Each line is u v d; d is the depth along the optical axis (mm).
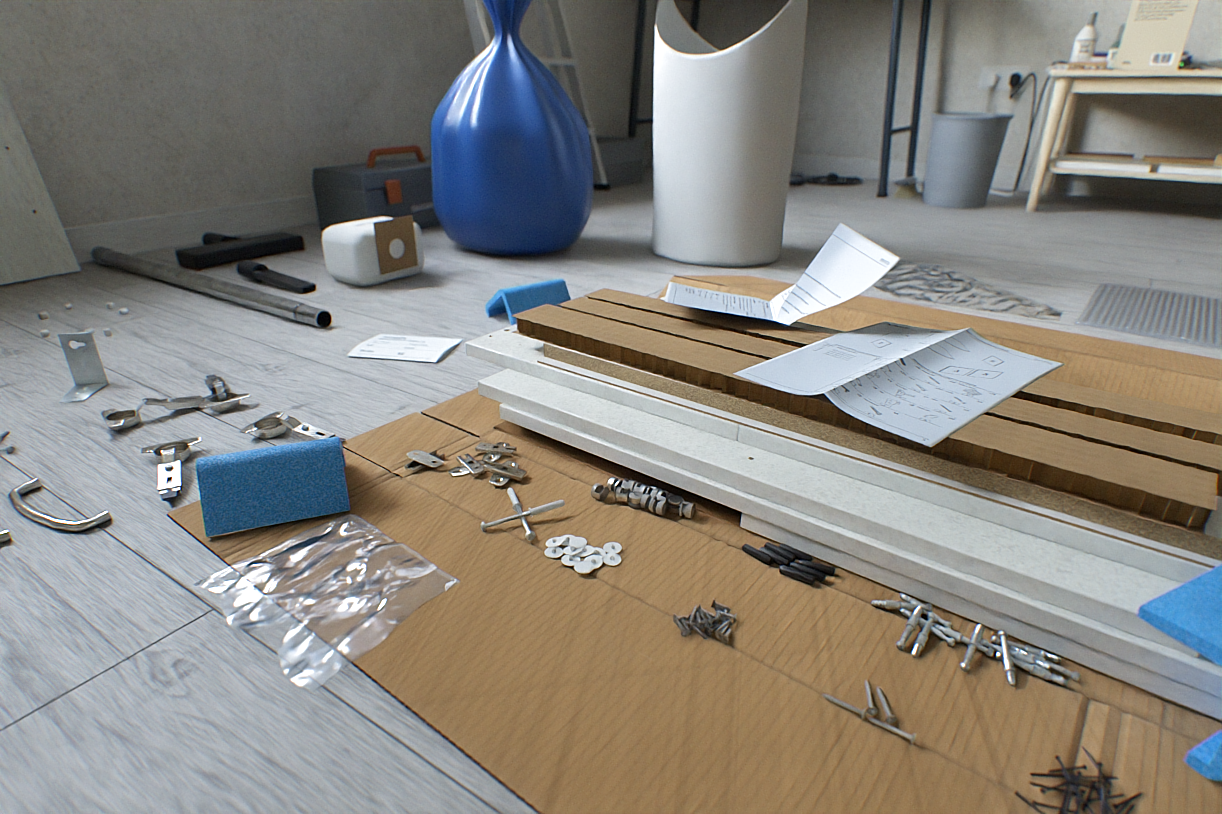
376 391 974
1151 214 2292
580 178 1622
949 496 596
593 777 432
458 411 904
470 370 1045
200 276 1397
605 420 753
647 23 3232
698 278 1298
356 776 438
